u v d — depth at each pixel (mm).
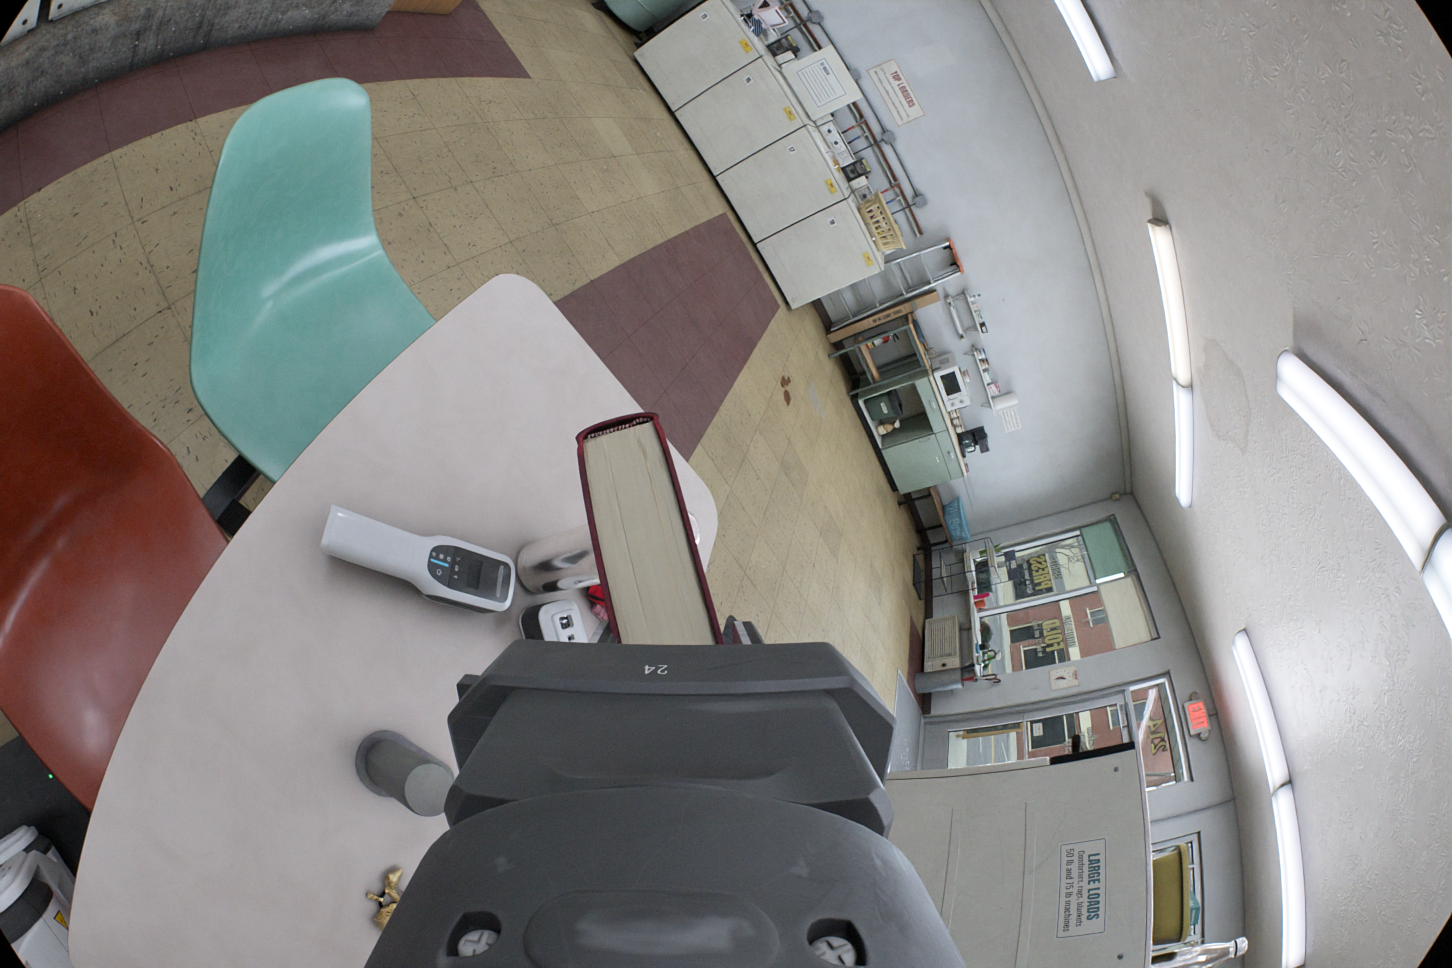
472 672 489
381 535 395
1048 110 2892
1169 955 375
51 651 179
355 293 709
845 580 3536
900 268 4356
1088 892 526
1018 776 804
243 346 514
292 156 397
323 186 505
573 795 50
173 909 120
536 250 1753
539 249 1769
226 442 743
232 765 242
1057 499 5303
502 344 644
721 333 2903
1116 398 4301
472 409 581
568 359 750
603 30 2767
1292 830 972
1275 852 1101
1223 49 680
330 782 315
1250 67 604
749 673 116
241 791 238
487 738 84
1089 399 4437
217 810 210
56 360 153
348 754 342
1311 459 1182
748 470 2723
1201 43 778
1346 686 848
